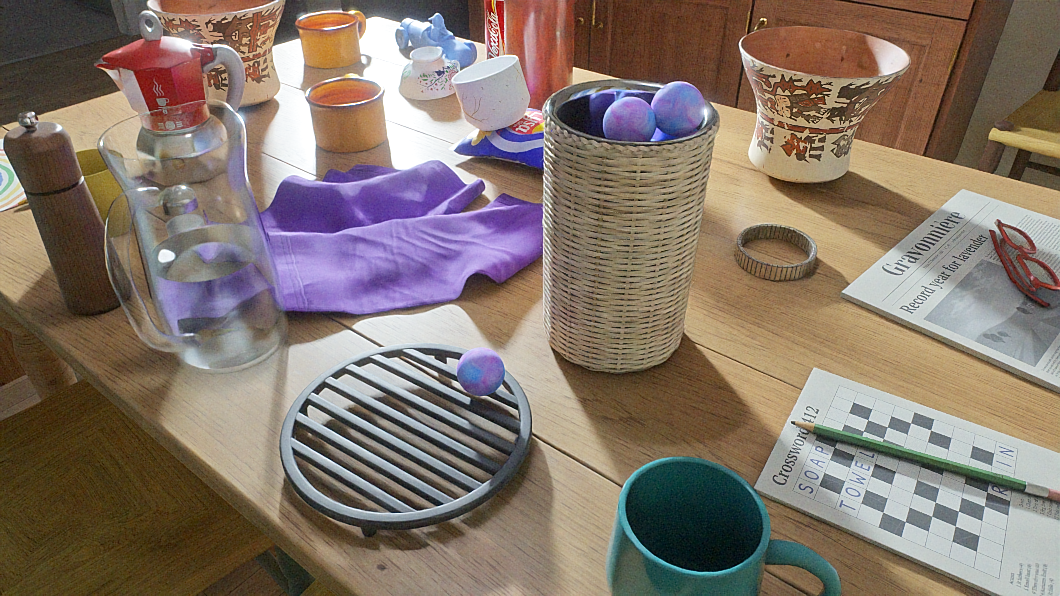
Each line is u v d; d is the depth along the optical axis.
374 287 0.698
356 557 0.471
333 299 0.677
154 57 0.808
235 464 0.533
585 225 0.534
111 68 0.820
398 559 0.470
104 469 0.922
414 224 0.758
